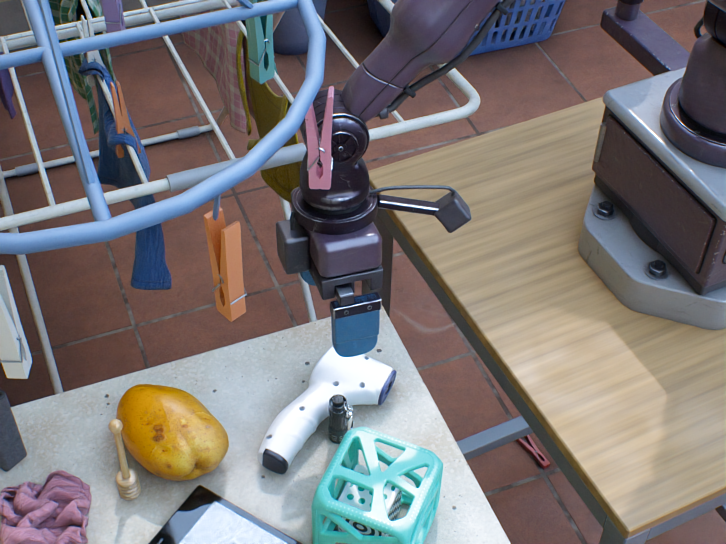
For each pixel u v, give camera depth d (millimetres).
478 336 1186
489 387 2145
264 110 1371
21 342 569
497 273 1232
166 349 2199
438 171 1347
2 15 2763
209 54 1787
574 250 1258
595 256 1221
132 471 1040
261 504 1047
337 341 936
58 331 2226
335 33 2941
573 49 2905
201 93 2758
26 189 2511
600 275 1224
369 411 1123
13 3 2752
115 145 1158
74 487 1044
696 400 1116
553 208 1305
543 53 2893
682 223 1121
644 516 1024
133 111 2706
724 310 1157
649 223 1175
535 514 1955
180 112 2706
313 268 929
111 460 1079
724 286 1161
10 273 2333
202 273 2341
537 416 1114
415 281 2333
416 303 2291
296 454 1086
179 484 1061
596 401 1113
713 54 1071
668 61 1214
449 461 1083
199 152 2605
